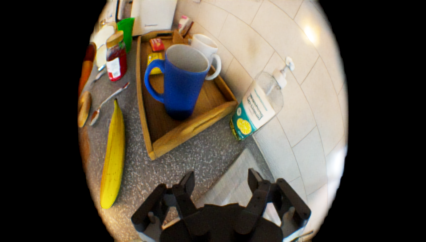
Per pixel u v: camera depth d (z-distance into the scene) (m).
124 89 0.139
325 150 0.081
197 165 0.159
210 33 0.310
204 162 0.168
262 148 0.260
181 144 0.164
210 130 0.212
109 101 0.102
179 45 0.136
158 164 0.125
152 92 0.132
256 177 0.088
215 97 0.265
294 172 0.173
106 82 0.105
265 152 0.253
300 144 0.156
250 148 0.246
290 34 0.119
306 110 0.133
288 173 0.191
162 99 0.153
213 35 0.303
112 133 0.069
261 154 0.257
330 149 0.064
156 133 0.140
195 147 0.175
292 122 0.172
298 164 0.162
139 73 0.148
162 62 0.110
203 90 0.255
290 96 0.165
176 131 0.128
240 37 0.230
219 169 0.175
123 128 0.093
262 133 0.252
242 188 0.177
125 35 0.135
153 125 0.143
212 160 0.178
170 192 0.075
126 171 0.085
